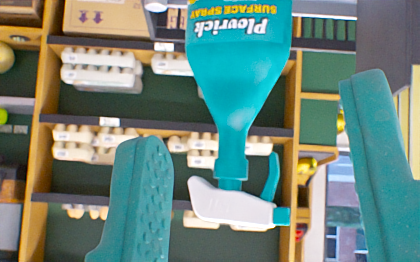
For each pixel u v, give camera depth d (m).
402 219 0.107
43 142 2.307
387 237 0.106
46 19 2.285
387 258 0.103
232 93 0.513
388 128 0.122
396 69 0.464
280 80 2.567
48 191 2.430
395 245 0.104
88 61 2.286
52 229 2.434
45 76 2.278
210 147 2.264
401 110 0.488
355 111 0.128
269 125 2.536
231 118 0.512
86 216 2.448
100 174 2.475
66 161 2.477
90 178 2.471
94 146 2.390
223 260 2.446
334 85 2.318
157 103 2.529
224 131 0.517
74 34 2.335
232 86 0.514
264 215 0.495
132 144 0.153
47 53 2.287
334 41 1.206
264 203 0.497
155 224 0.145
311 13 0.645
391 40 0.482
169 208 0.155
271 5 0.510
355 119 0.126
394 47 0.473
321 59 2.331
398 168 0.114
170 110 2.527
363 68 0.574
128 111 2.518
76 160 2.479
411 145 0.454
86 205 2.256
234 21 0.513
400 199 0.109
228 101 0.512
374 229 0.108
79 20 2.301
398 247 0.103
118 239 0.134
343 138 5.210
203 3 0.528
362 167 0.118
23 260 2.152
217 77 0.519
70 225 2.440
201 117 2.528
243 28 0.509
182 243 2.449
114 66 2.295
